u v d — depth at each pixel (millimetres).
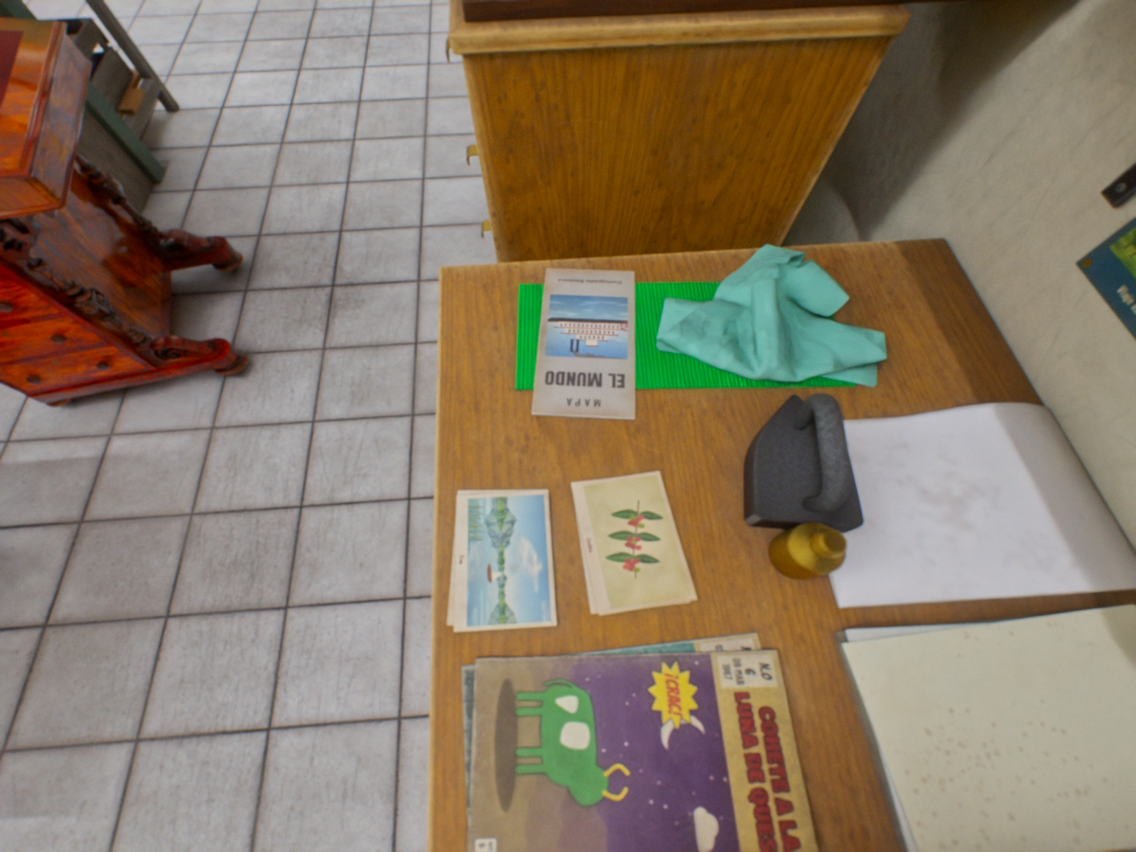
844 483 436
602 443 568
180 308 1693
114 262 1392
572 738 436
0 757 1125
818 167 671
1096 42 509
